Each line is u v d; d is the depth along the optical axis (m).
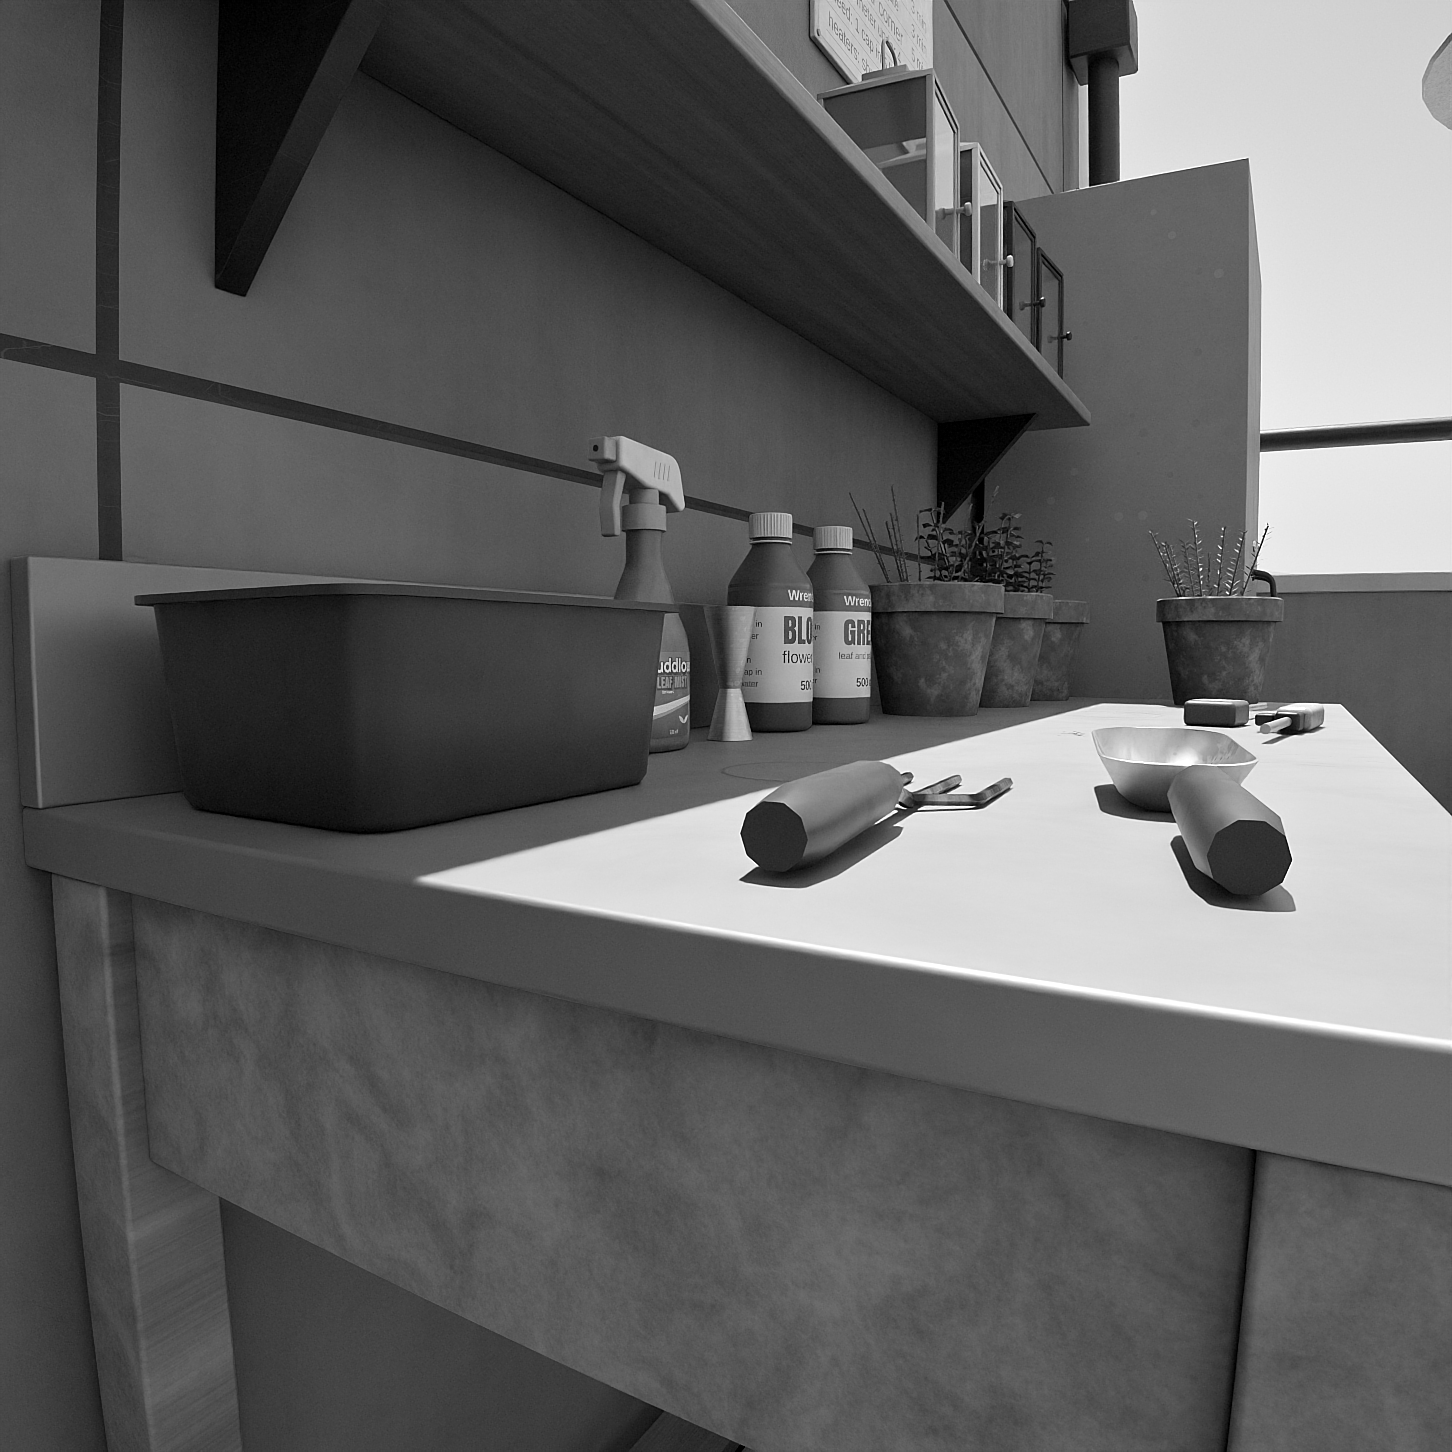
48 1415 0.475
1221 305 1.549
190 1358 0.477
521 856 0.360
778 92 0.642
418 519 0.676
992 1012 0.228
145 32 0.491
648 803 0.486
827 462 1.246
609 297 0.848
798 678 0.907
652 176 0.763
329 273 0.602
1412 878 0.320
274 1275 0.594
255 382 0.563
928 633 1.116
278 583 0.561
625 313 0.869
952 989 0.233
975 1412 0.255
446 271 0.686
